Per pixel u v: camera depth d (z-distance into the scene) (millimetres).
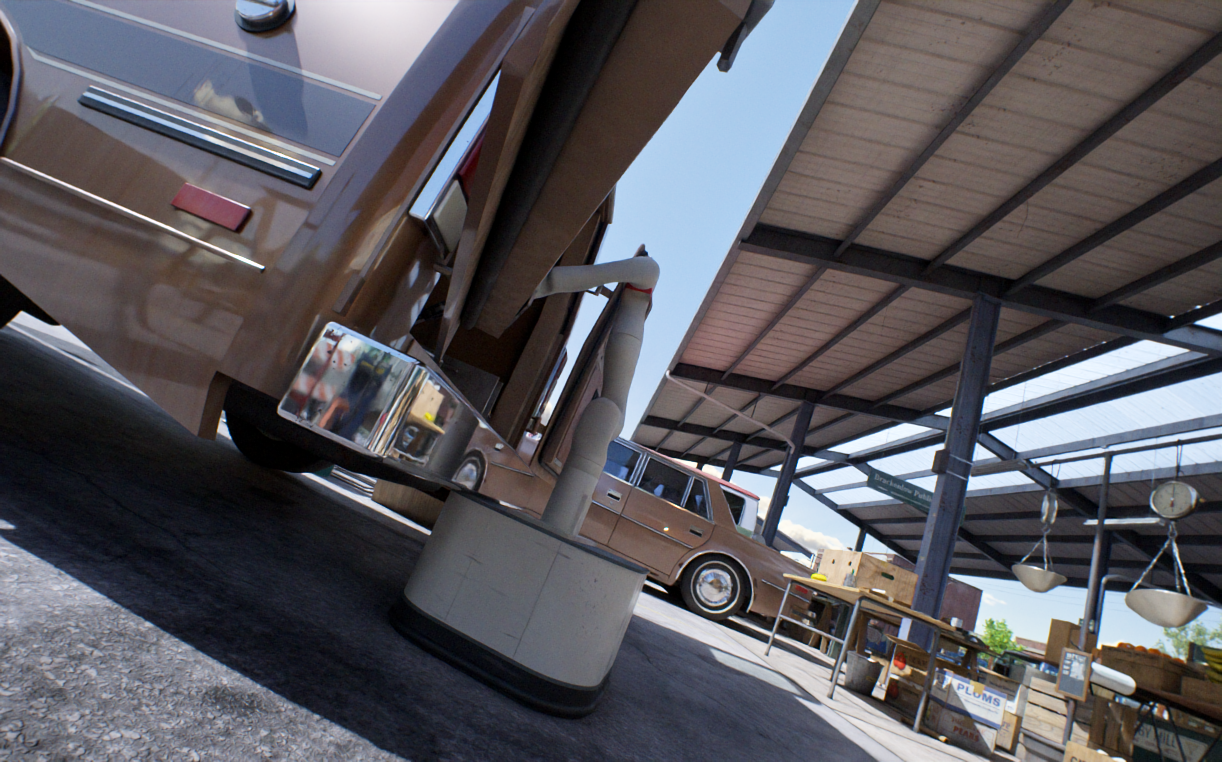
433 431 757
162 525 918
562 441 2363
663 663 1775
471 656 908
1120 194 4243
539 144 295
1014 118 3812
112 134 708
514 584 942
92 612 544
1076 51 3207
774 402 12211
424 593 968
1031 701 3239
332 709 593
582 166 327
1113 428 8357
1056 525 11904
